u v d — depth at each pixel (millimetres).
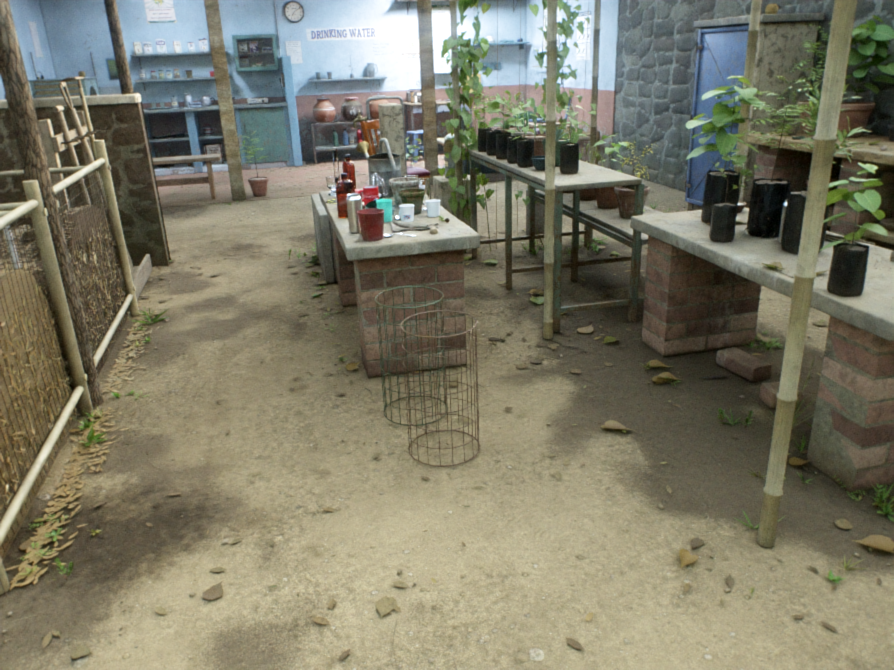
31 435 2494
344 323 3994
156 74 9783
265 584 2014
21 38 8308
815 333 3591
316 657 1761
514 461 2570
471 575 2019
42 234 2761
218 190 8403
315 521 2284
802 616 1815
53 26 9308
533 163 3898
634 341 3584
